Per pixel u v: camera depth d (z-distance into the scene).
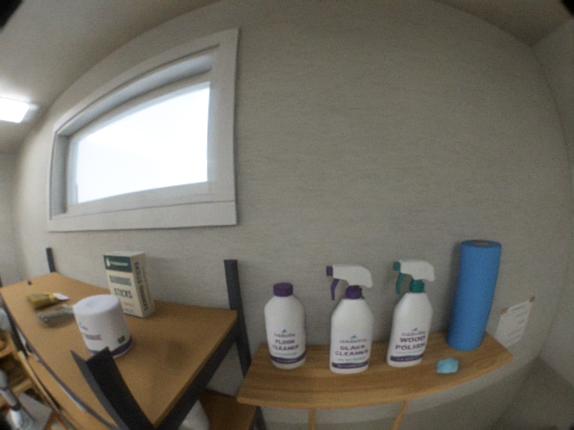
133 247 0.594
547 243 0.419
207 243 0.557
